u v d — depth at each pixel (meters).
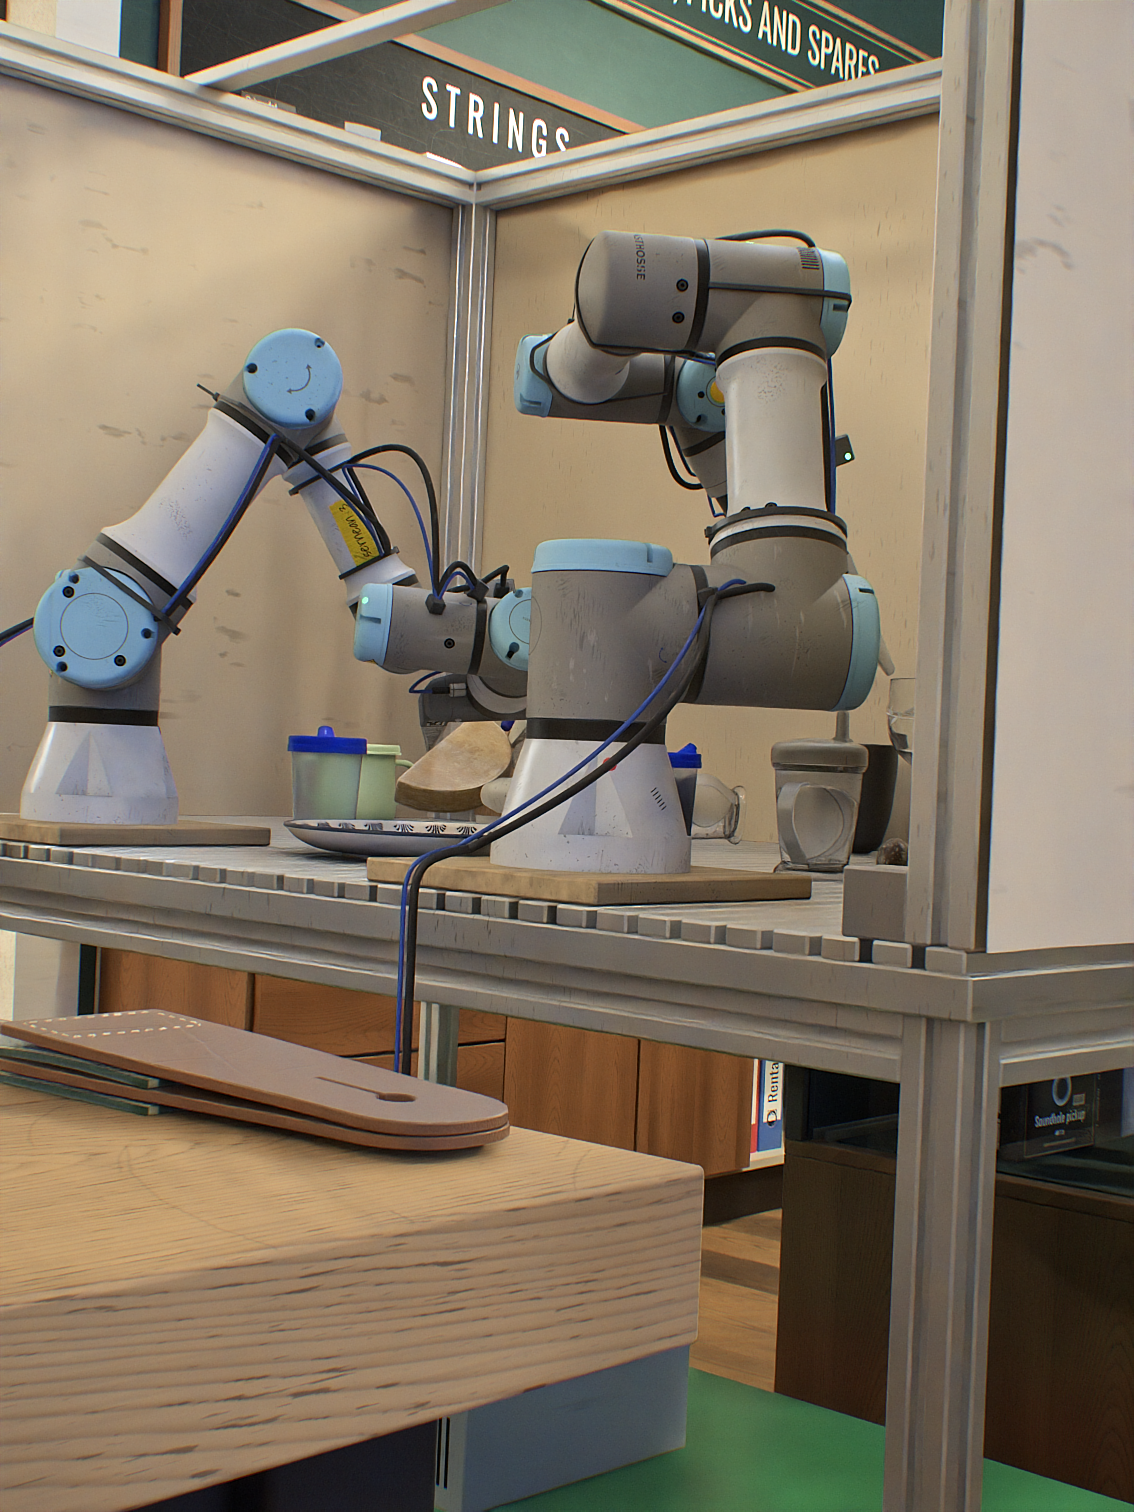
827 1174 2.293
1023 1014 1.014
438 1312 0.397
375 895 1.295
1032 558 0.996
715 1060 3.878
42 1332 0.330
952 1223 0.995
